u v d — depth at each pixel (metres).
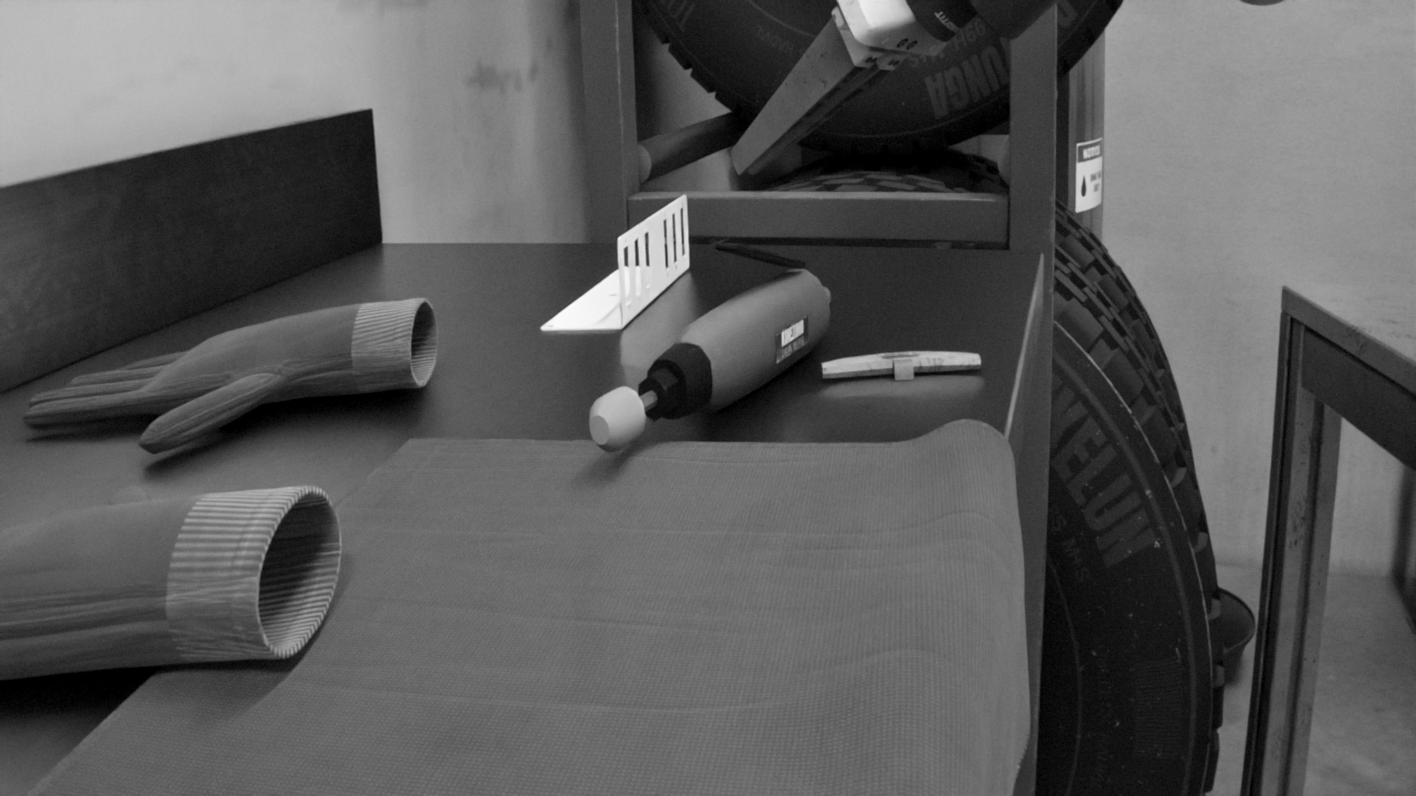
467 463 0.503
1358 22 2.318
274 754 0.302
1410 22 2.281
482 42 1.280
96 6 0.752
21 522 0.464
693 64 1.322
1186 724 1.042
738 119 1.352
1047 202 0.936
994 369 0.595
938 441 0.479
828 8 1.272
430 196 1.191
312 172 0.950
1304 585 0.847
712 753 0.298
